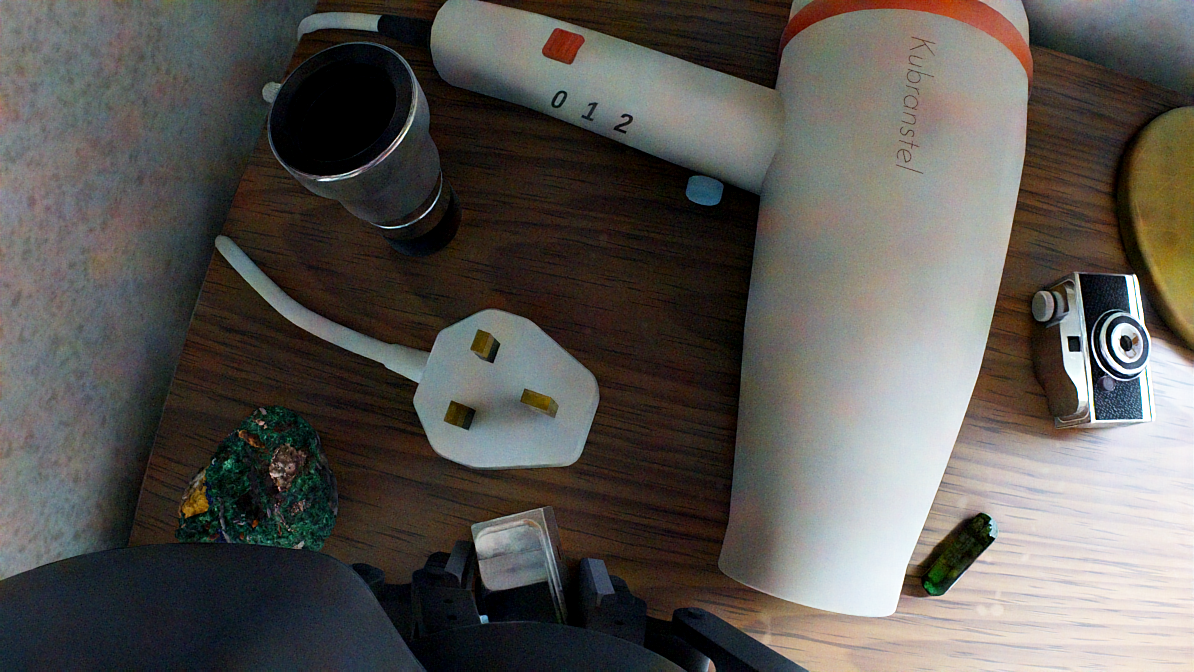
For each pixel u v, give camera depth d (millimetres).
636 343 239
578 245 249
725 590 216
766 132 199
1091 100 256
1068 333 210
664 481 226
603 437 231
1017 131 175
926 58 169
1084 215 243
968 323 167
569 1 276
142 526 229
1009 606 209
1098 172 248
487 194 255
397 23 258
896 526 165
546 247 249
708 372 235
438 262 249
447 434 207
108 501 254
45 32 181
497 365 212
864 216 169
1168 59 273
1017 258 240
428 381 211
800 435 171
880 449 163
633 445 230
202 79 265
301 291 249
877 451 163
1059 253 240
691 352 237
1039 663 203
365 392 238
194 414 239
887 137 170
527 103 243
